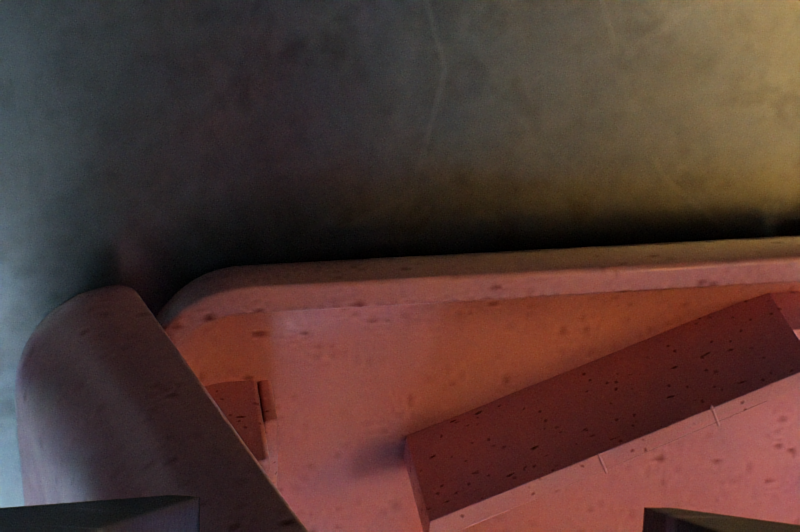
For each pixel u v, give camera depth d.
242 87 0.146
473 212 0.153
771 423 0.162
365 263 0.147
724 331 0.154
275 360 0.153
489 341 0.155
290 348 0.153
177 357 0.134
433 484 0.151
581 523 0.164
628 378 0.153
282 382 0.154
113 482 0.126
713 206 0.156
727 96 0.152
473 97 0.149
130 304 0.141
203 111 0.147
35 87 0.144
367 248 0.153
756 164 0.155
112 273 0.151
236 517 0.117
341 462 0.158
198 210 0.150
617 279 0.146
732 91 0.152
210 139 0.148
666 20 0.149
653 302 0.155
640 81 0.150
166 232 0.151
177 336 0.144
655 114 0.152
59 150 0.147
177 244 0.151
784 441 0.163
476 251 0.155
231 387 0.153
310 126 0.148
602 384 0.154
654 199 0.155
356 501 0.160
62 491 0.133
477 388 0.157
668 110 0.152
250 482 0.120
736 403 0.146
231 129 0.148
